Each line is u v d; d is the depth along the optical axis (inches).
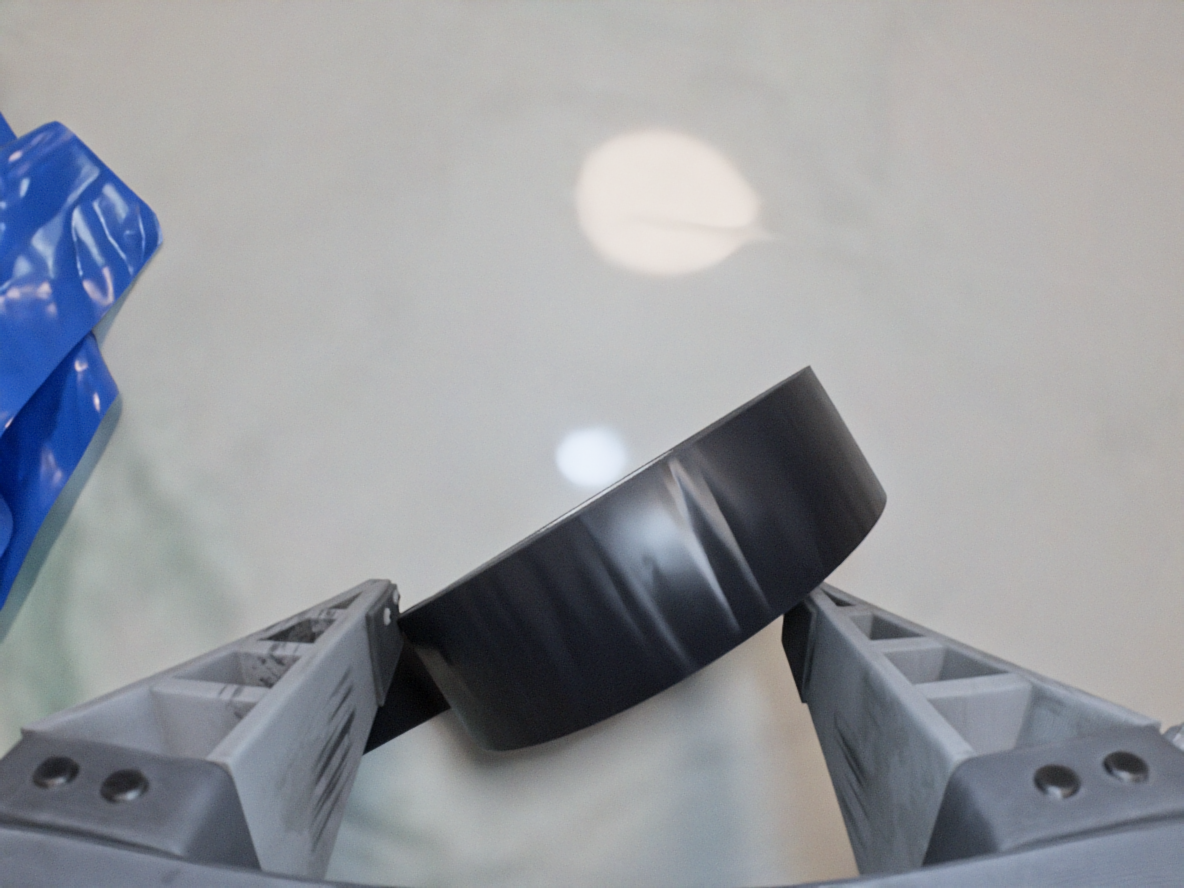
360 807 6.84
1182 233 7.52
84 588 6.98
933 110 7.57
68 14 7.58
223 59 7.52
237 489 7.10
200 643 6.96
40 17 7.58
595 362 7.25
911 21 7.68
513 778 6.89
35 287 6.58
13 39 7.55
